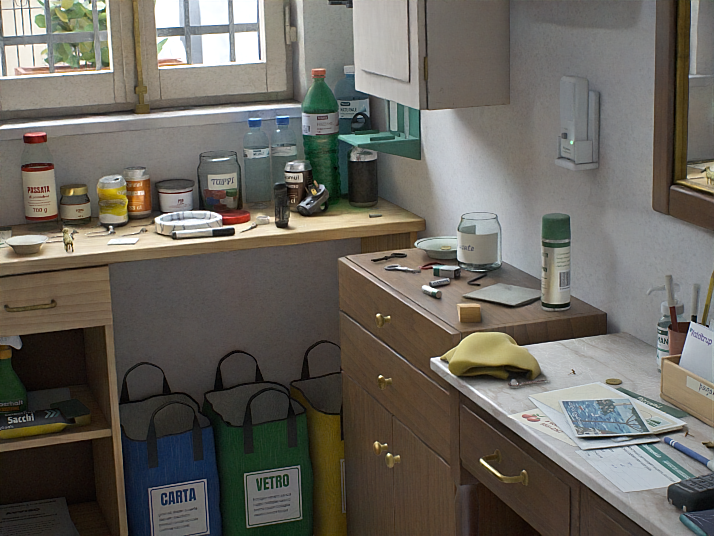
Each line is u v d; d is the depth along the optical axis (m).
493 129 2.855
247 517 3.305
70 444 3.475
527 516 2.075
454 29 2.698
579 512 1.909
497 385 2.166
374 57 2.905
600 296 2.504
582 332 2.452
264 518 3.319
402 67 2.761
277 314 3.596
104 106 3.444
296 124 3.506
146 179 3.335
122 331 3.474
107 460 3.266
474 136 2.948
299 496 3.335
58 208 3.359
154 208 3.435
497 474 2.057
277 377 3.632
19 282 2.986
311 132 3.381
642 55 2.284
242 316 3.566
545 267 2.467
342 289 2.912
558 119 2.584
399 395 2.651
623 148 2.373
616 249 2.432
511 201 2.811
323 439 3.352
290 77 3.580
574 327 2.445
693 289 2.079
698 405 1.989
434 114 3.142
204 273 3.510
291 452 3.312
